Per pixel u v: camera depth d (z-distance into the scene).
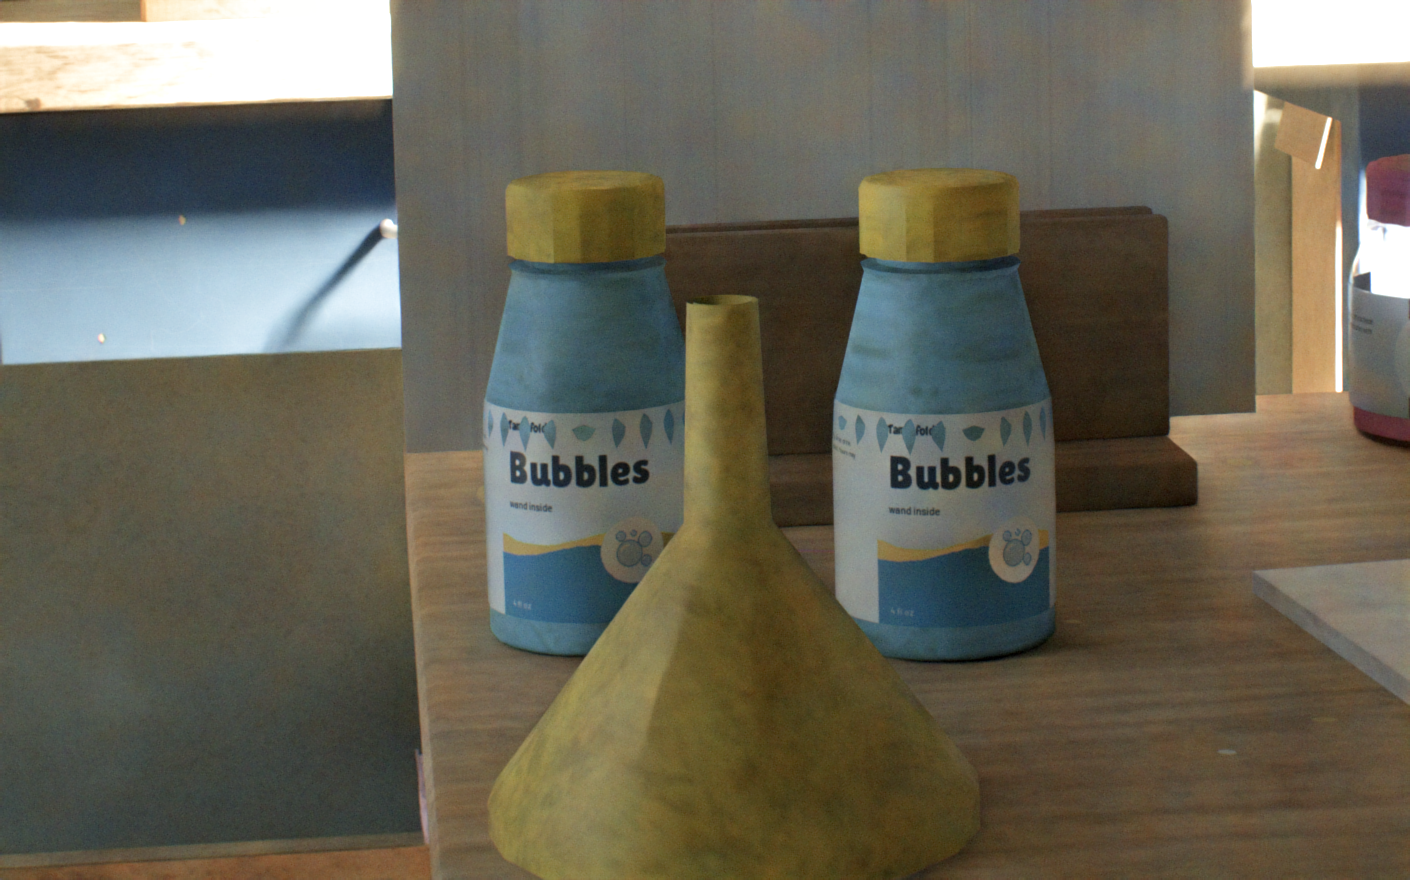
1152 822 0.608
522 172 0.885
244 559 2.727
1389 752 0.647
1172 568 0.797
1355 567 0.773
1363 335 0.932
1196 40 0.905
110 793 2.734
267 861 2.461
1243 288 0.915
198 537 2.720
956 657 0.718
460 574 0.807
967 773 0.611
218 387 2.708
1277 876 0.577
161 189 1.983
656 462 0.727
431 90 0.880
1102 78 0.903
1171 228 0.910
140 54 1.935
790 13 0.890
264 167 1.989
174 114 1.979
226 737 2.742
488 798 0.631
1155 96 0.906
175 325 1.993
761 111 0.892
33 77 1.928
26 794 2.725
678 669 0.589
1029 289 0.880
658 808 0.577
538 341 0.726
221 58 1.941
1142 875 0.579
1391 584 0.756
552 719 0.606
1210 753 0.649
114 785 2.734
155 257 1.987
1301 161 2.730
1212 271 0.913
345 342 2.007
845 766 0.584
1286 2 2.021
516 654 0.733
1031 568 0.723
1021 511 0.719
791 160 0.894
